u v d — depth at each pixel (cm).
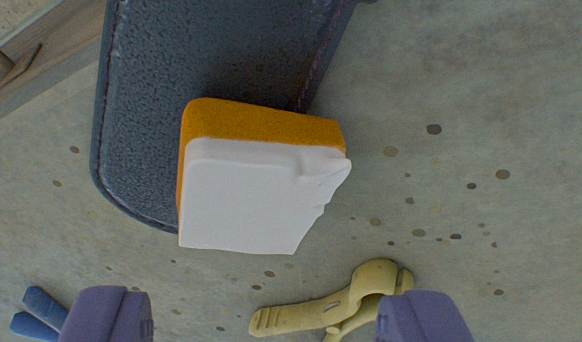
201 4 15.9
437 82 17.7
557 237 21.3
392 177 20.6
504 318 25.1
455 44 16.8
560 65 16.6
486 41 16.5
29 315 31.1
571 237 21.2
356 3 15.8
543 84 17.1
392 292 22.8
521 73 17.0
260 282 25.8
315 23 16.3
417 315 10.5
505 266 22.8
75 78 20.1
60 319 29.6
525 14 15.7
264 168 16.6
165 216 22.8
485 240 22.0
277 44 16.7
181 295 27.4
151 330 11.2
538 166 19.2
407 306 10.8
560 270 22.5
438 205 21.1
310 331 27.8
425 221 21.8
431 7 16.1
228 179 16.8
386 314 11.1
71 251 26.6
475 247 22.3
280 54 16.9
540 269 22.6
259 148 16.8
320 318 25.1
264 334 26.2
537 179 19.6
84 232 25.4
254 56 16.9
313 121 18.0
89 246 26.1
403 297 11.2
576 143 18.3
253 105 17.8
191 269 25.9
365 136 19.6
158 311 28.7
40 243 26.6
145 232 24.7
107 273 27.3
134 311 10.3
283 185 17.1
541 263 22.4
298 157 17.1
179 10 16.2
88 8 36.5
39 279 28.7
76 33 34.7
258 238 18.9
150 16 16.6
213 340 29.8
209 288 26.7
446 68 17.3
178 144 19.5
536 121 18.1
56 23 39.0
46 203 24.5
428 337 9.9
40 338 30.5
